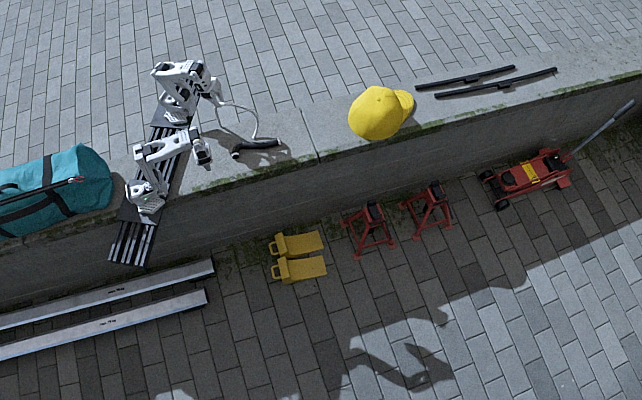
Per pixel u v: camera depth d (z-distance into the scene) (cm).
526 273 182.4
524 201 198.7
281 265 174.2
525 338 168.6
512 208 196.9
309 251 185.3
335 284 180.6
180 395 158.4
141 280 170.2
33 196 116.8
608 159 210.4
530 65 166.3
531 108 168.1
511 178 188.9
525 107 160.0
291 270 178.2
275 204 169.7
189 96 139.0
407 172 183.1
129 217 130.0
